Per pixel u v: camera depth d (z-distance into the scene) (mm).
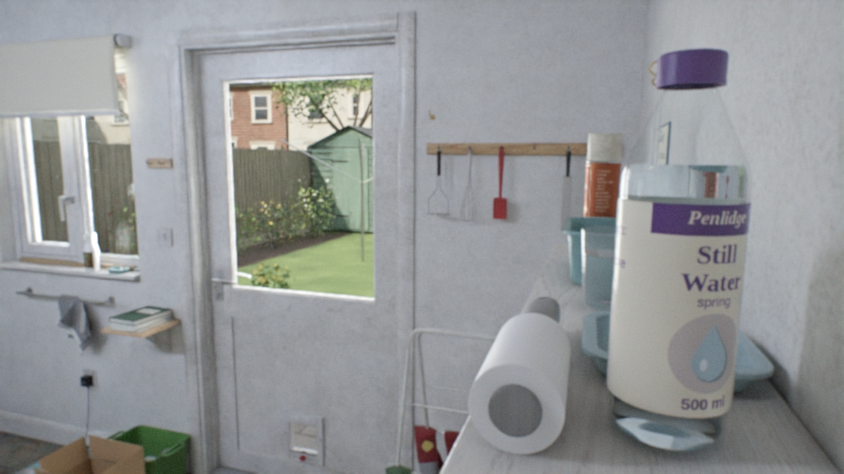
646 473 274
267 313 2524
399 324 2216
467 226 2085
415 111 2086
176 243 2528
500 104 1983
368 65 2204
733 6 572
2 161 2879
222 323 2612
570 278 724
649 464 282
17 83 2610
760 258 433
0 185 2875
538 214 1996
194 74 2429
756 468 279
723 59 272
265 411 2618
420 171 2113
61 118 2742
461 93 2021
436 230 2126
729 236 268
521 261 2039
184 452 2600
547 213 1985
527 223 2013
